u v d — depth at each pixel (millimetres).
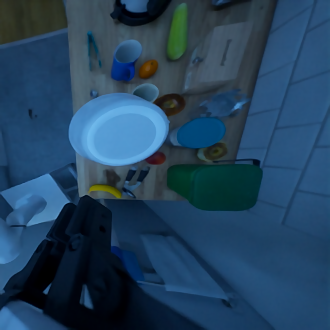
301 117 301
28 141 1534
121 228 862
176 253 567
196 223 631
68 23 437
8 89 1415
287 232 333
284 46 324
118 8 372
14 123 1508
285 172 329
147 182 526
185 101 411
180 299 441
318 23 275
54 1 1127
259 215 384
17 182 1726
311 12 284
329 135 266
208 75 338
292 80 313
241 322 377
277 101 339
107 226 74
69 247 58
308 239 300
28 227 1538
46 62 1269
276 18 336
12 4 1195
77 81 478
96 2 408
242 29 304
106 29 421
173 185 460
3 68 1366
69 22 435
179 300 439
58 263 73
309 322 302
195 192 347
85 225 71
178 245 619
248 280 422
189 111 435
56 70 1270
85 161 555
